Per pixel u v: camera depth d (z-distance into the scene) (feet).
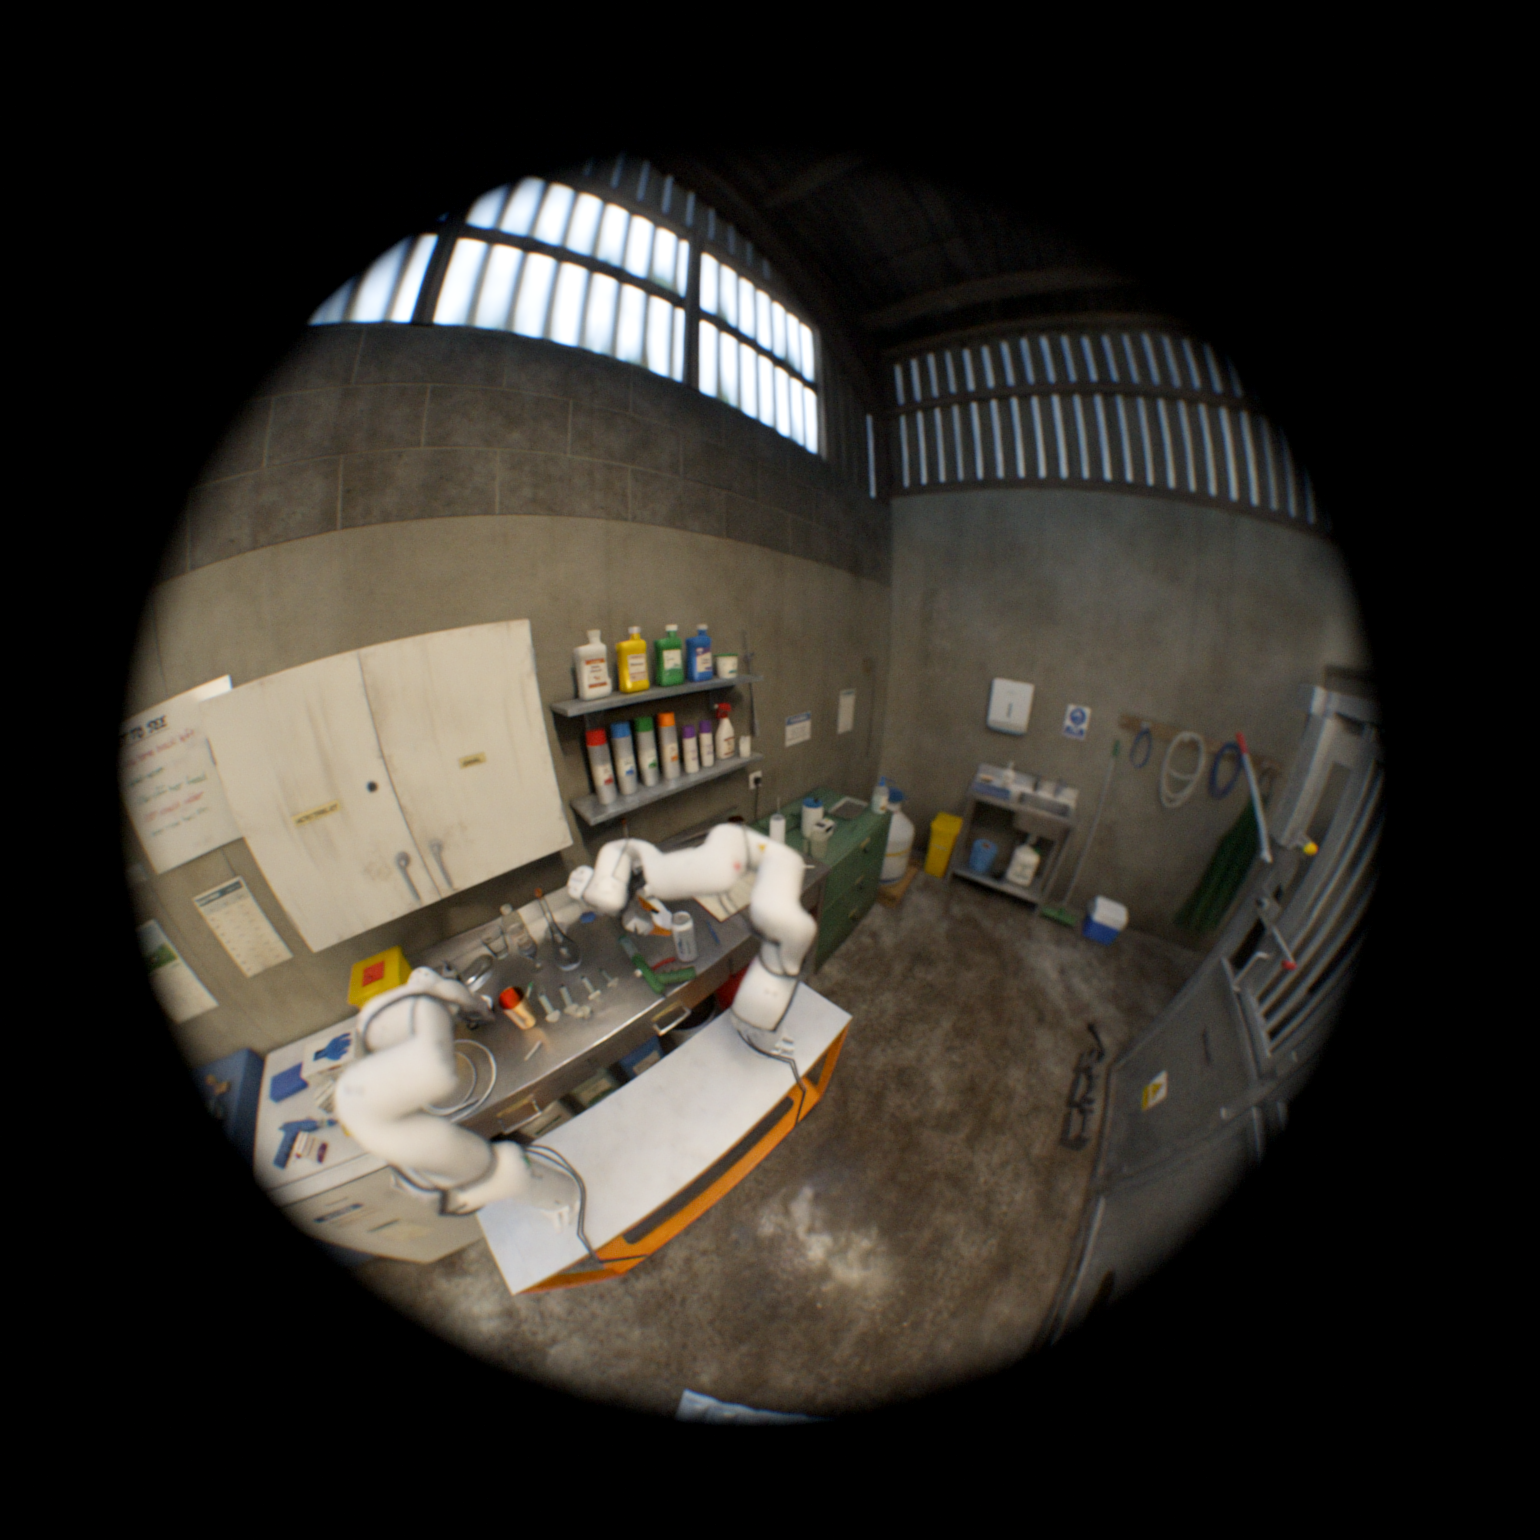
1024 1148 2.522
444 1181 0.617
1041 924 6.446
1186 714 3.966
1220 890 3.537
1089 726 5.694
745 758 4.852
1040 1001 4.690
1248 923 1.509
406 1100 0.629
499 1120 1.714
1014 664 6.583
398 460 1.383
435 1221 1.057
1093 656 5.226
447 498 1.856
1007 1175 2.270
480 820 2.331
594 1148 1.673
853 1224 2.203
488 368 1.467
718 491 3.860
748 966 5.199
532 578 2.725
